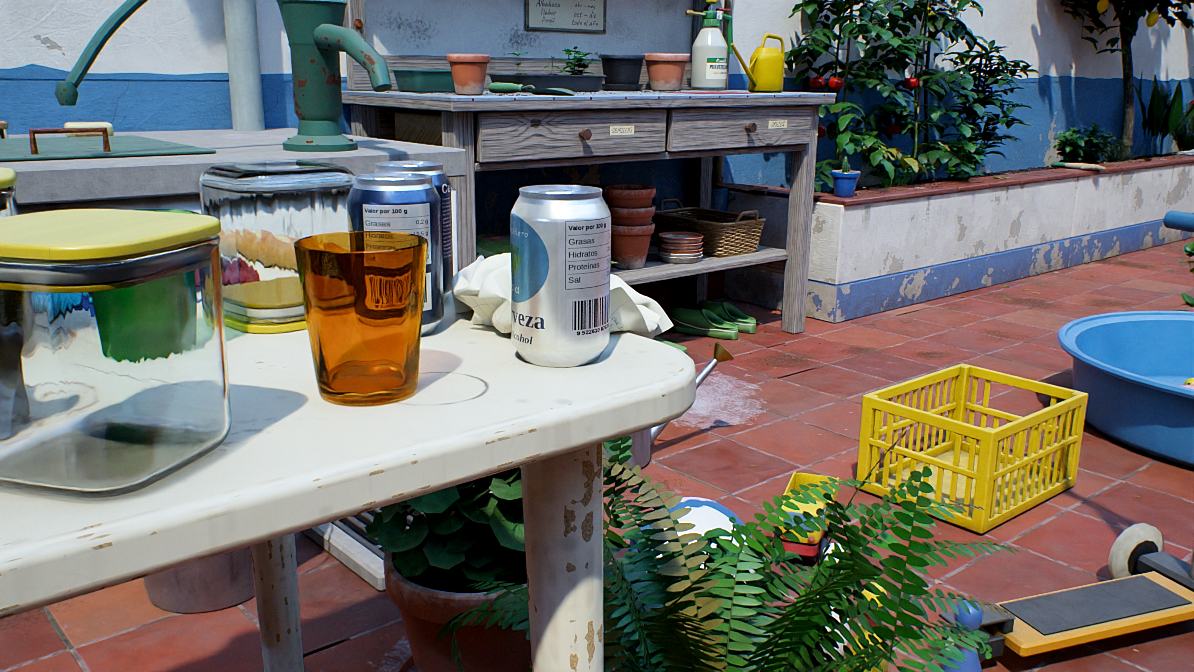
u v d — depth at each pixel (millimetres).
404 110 2983
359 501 514
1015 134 5404
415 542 1303
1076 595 1675
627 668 1043
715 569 838
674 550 1141
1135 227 5287
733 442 2536
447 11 3071
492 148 2580
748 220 3467
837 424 2676
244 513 474
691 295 3936
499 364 682
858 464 2239
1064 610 1628
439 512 1296
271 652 1208
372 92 2735
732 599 1166
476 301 756
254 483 484
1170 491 2279
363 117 2871
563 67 3326
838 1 3994
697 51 3557
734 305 4010
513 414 584
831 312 3742
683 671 987
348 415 579
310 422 567
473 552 1364
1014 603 1646
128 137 2275
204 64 2645
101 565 437
